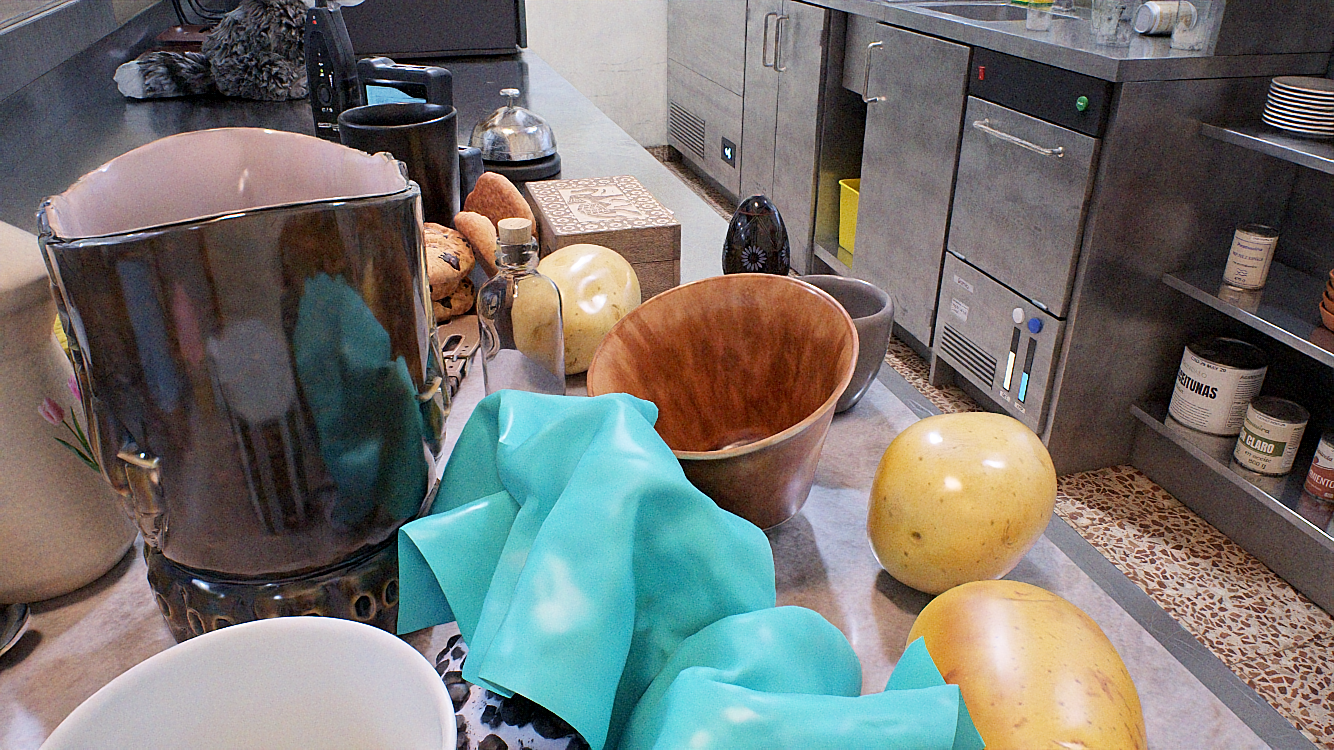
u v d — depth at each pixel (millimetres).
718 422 420
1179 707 311
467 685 276
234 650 237
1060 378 1962
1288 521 1739
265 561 296
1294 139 1662
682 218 770
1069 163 1829
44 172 886
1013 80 1957
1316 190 1870
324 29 701
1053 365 1965
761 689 231
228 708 242
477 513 296
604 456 254
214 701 240
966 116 2131
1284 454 1774
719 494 359
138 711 225
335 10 708
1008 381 2102
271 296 259
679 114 4114
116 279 251
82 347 271
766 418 417
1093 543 1868
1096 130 1748
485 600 267
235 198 341
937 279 2329
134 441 280
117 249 247
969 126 2125
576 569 239
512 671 224
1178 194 1838
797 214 3073
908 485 338
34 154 946
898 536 340
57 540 341
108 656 328
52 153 950
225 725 244
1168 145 1781
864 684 320
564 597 235
